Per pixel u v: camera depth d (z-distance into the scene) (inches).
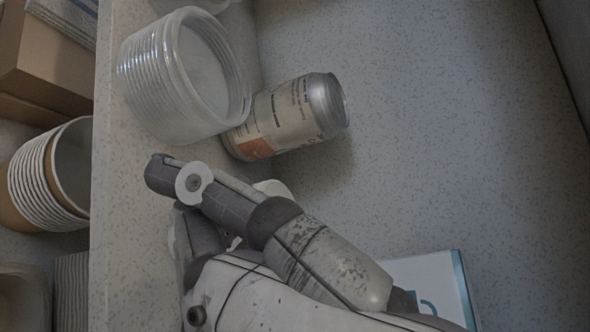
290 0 19.82
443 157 14.64
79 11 17.26
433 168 14.73
